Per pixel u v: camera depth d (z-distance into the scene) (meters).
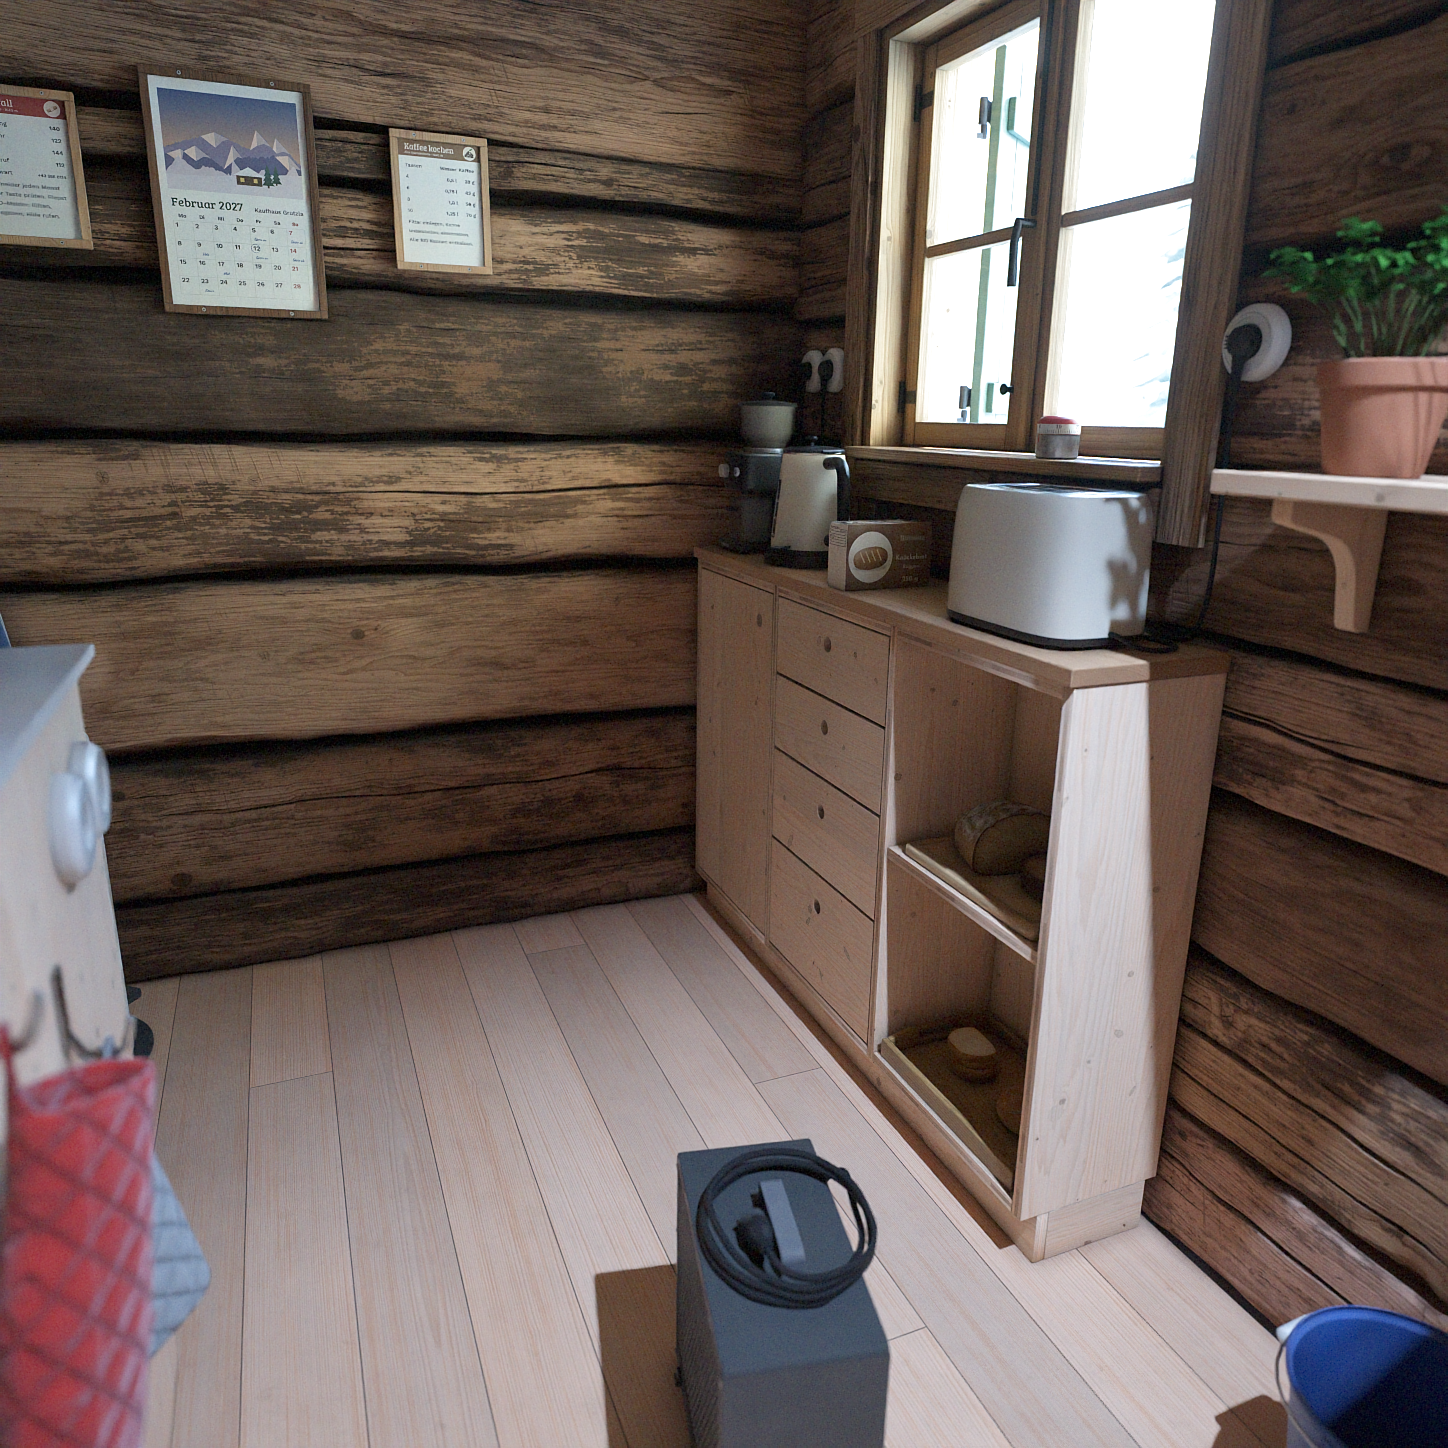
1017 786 1.731
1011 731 1.726
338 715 2.155
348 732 2.181
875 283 2.014
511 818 2.353
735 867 2.284
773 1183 1.145
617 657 2.359
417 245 1.987
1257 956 1.342
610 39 2.046
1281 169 1.208
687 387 2.269
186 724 2.050
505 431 2.167
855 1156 1.676
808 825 1.933
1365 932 1.202
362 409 2.034
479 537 2.185
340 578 2.128
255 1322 1.354
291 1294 1.397
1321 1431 0.997
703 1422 1.091
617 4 2.036
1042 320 1.695
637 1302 1.394
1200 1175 1.456
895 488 1.983
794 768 1.967
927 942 1.767
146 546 1.949
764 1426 0.977
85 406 1.859
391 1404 1.245
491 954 2.280
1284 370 1.238
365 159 1.928
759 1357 0.968
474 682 2.252
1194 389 1.325
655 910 2.495
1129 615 1.333
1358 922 1.210
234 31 1.810
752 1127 1.740
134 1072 0.646
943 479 1.838
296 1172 1.621
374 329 2.010
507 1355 1.312
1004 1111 1.576
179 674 2.022
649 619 2.365
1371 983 1.202
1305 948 1.279
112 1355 0.576
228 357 1.926
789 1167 1.210
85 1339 0.562
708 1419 1.053
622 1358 1.311
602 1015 2.057
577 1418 1.232
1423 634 1.106
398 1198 1.571
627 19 2.049
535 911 2.435
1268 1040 1.331
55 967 0.785
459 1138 1.702
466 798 2.302
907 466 1.939
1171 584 1.413
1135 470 1.380
